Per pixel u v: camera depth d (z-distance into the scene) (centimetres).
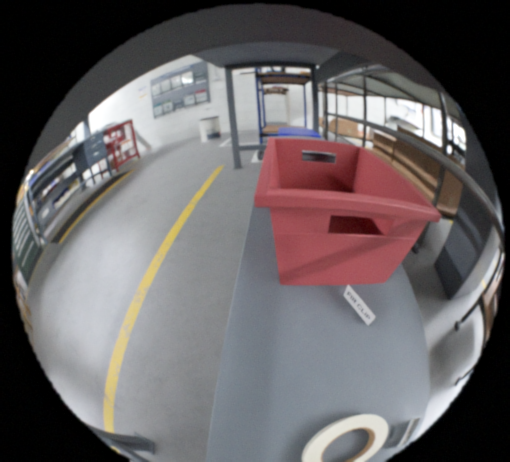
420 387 12.8
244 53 54.0
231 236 74.7
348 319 26.1
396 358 19.0
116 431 14.4
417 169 55.5
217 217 85.5
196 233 77.8
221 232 77.0
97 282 59.2
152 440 18.3
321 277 29.7
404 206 16.4
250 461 10.3
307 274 29.3
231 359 23.1
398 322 23.6
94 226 97.4
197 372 37.6
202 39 5.3
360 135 160.5
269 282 32.9
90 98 5.6
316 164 44.5
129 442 10.2
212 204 95.0
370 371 18.9
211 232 77.5
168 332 45.7
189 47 6.2
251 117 297.5
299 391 18.9
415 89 37.8
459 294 35.9
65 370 22.4
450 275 40.2
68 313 44.6
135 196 121.1
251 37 6.2
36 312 34.6
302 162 44.7
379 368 18.8
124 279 60.5
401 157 66.4
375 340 22.4
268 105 276.8
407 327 22.3
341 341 23.6
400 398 13.3
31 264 61.5
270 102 271.8
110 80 5.1
